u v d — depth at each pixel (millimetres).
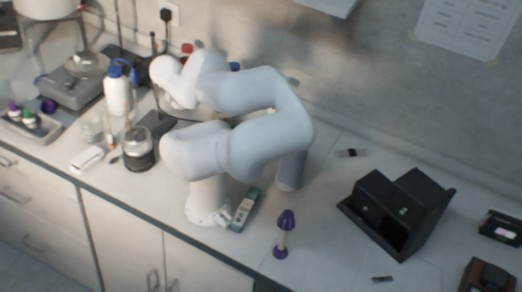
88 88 1595
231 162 900
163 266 1579
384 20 1376
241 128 894
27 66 1744
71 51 1823
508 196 1525
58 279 2160
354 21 1420
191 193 1319
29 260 2209
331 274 1290
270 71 978
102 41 1881
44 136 1507
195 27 1720
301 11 1481
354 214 1402
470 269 1270
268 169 1516
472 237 1412
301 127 918
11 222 1979
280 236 1264
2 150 1605
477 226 1440
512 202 1514
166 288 1678
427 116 1500
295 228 1377
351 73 1532
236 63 1642
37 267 2190
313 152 1583
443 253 1366
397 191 1250
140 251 1591
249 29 1614
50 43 1844
